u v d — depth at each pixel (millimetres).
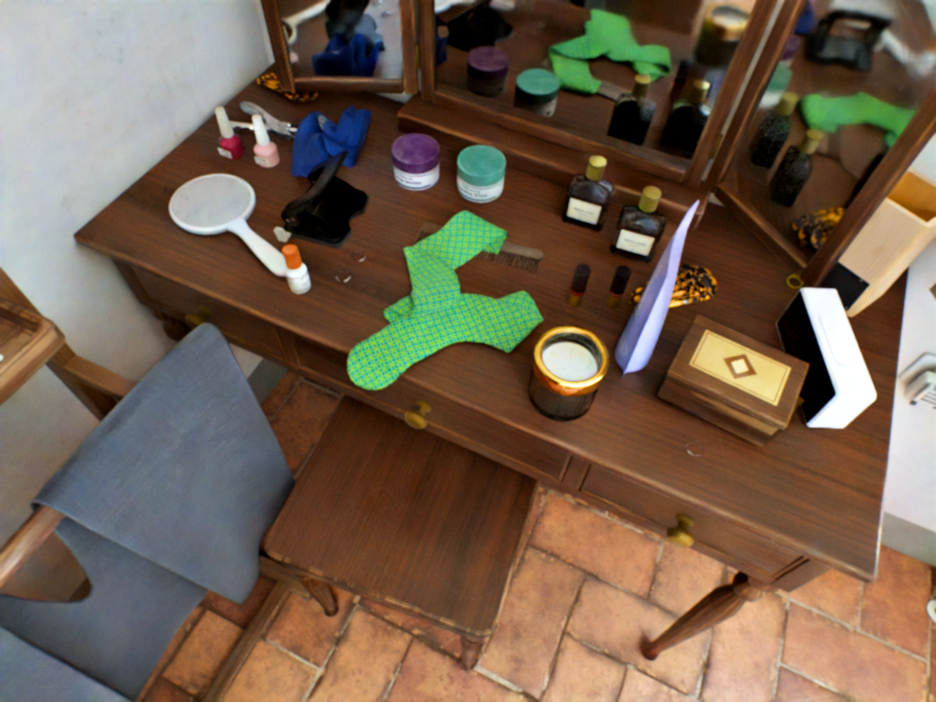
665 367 776
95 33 828
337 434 1042
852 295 808
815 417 717
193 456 784
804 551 658
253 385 1517
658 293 625
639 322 694
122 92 895
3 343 611
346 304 815
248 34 1076
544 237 893
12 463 962
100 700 781
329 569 921
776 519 672
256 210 905
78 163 874
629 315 820
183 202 895
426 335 787
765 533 666
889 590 1384
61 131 835
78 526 711
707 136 841
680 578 1382
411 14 893
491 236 874
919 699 1269
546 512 1455
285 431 1550
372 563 927
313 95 1049
